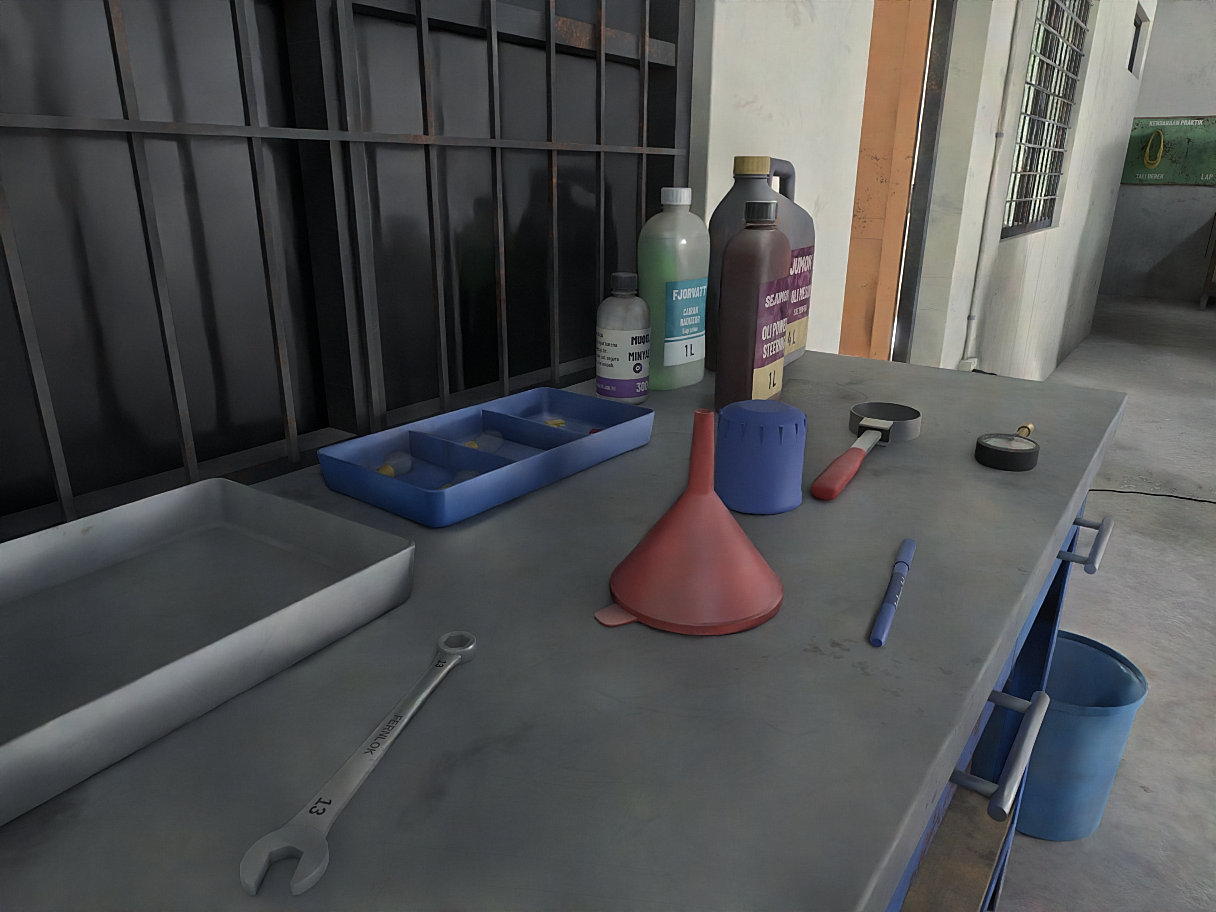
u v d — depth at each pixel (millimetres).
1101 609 2262
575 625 512
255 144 724
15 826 352
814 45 1512
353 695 442
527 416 920
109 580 553
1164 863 1426
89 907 314
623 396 980
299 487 729
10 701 427
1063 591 1132
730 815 362
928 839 562
